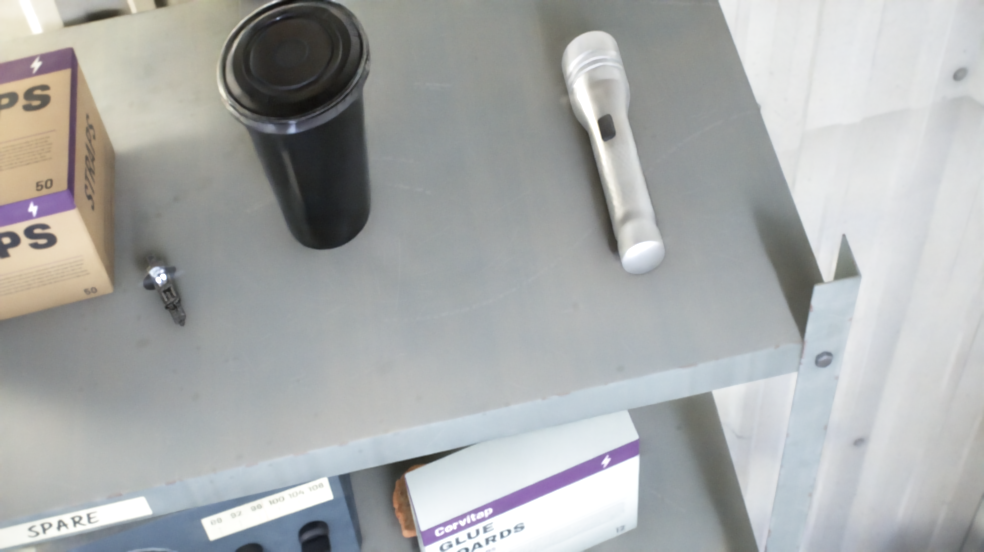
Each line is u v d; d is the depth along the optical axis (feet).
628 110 2.853
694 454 3.686
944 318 5.033
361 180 2.617
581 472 3.246
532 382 2.461
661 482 3.645
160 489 2.421
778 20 3.738
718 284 2.551
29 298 2.656
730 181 2.703
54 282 2.639
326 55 2.424
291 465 2.443
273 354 2.562
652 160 2.760
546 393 2.443
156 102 3.024
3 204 2.463
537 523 3.342
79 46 3.168
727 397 5.167
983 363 5.326
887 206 4.451
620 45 2.976
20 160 2.529
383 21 3.109
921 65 3.979
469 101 2.921
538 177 2.765
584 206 2.704
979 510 6.289
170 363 2.576
